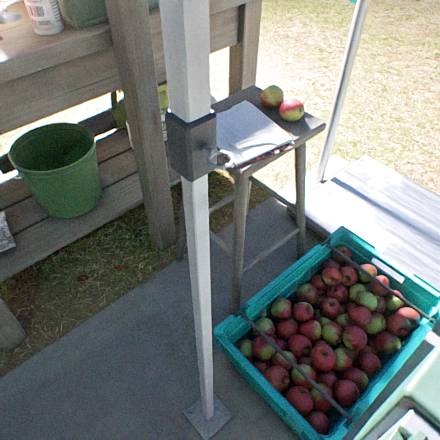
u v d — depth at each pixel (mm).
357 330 1106
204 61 355
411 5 3329
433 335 1281
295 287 1405
